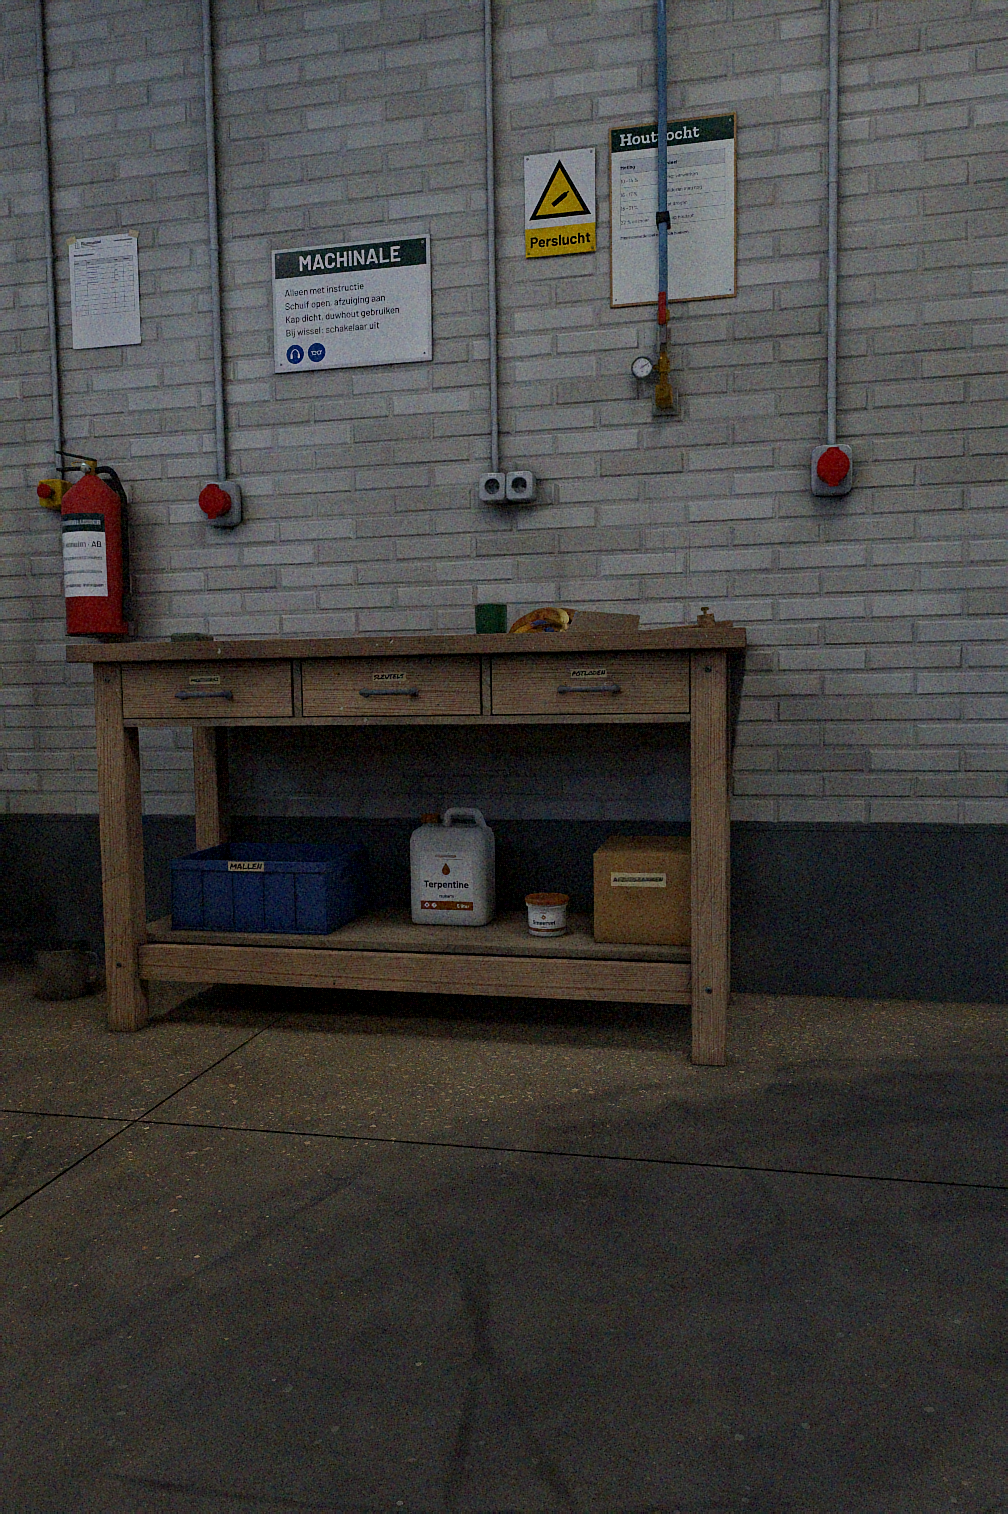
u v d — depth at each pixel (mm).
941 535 2649
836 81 2602
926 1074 2221
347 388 2939
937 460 2639
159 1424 1196
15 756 3236
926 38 2575
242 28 2926
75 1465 1134
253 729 3071
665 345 2698
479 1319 1385
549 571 2858
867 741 2720
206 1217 1665
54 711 3198
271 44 2911
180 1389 1255
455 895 2637
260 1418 1203
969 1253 1526
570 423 2817
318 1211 1678
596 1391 1240
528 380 2833
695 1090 2153
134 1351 1329
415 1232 1609
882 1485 1088
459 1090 2173
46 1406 1229
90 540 2955
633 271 2750
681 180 2709
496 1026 2579
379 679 2382
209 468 3038
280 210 2943
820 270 2663
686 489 2768
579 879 2900
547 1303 1419
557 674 2298
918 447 2643
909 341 2631
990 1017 2589
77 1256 1555
